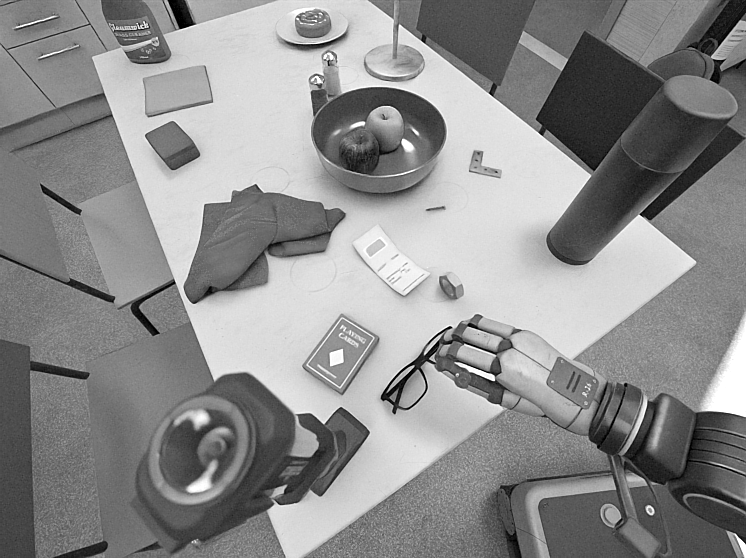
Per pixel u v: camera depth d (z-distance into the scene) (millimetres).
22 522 486
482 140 694
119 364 760
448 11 1028
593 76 766
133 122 726
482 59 1009
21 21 1377
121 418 706
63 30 1469
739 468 236
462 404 453
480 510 1004
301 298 527
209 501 109
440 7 1044
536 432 1104
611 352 1228
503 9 894
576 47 775
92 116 1830
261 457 122
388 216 602
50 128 1765
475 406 452
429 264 555
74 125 1814
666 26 1532
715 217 1520
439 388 463
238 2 1704
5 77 1478
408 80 791
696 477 247
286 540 383
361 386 465
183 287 529
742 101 1926
